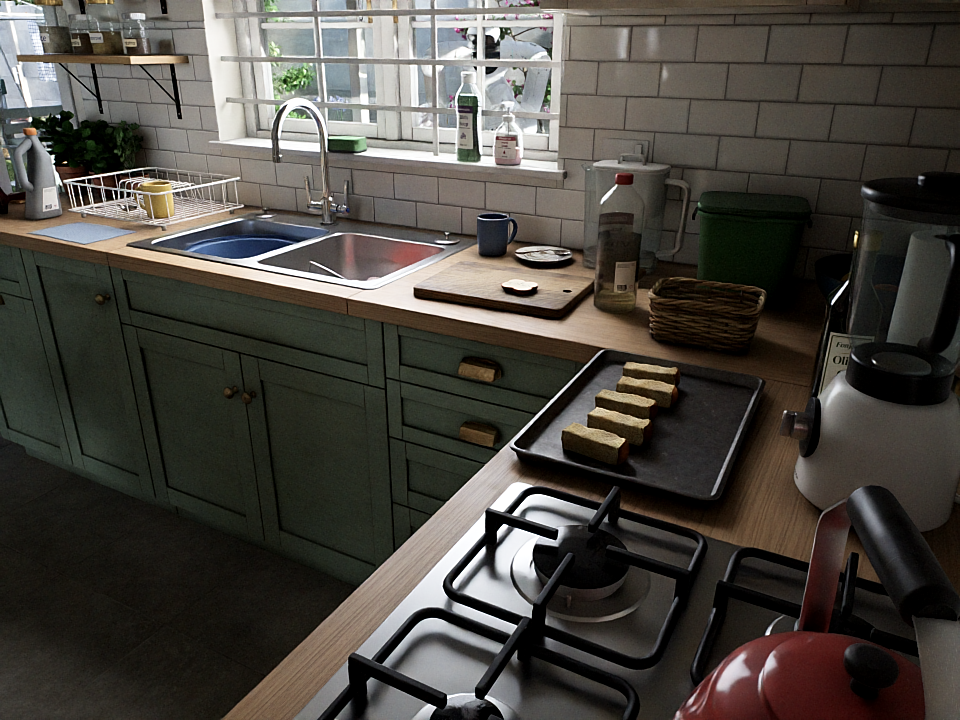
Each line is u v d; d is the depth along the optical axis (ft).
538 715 1.943
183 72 7.892
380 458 5.772
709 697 1.382
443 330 4.879
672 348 4.346
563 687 2.028
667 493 2.879
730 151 5.558
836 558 1.490
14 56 34.835
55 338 7.432
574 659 2.053
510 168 6.380
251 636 6.238
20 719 5.465
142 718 5.477
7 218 7.470
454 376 5.163
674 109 5.645
